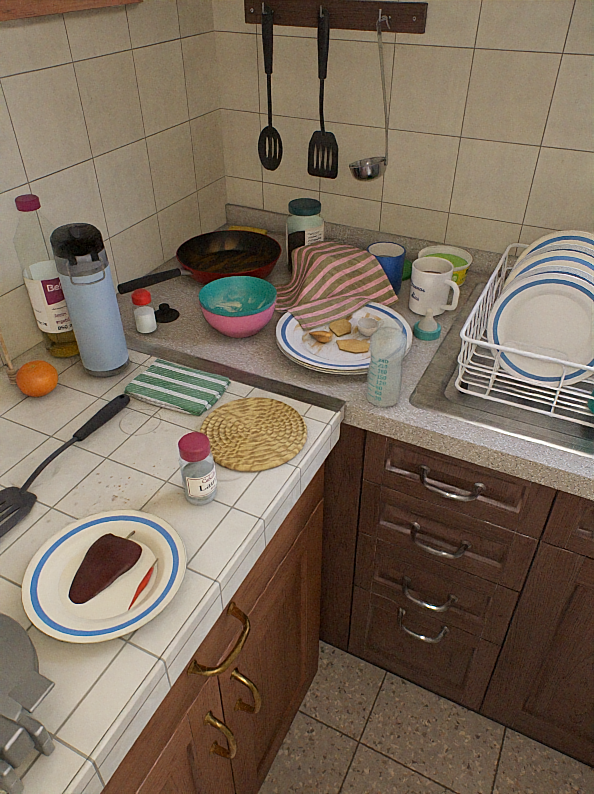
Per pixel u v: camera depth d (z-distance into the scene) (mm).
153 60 1246
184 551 754
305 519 1073
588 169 1205
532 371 1012
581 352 972
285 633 1160
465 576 1161
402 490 1111
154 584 730
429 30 1198
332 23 1257
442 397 1028
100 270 965
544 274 937
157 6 1218
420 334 1172
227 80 1442
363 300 1231
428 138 1308
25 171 1046
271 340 1176
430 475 1067
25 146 1033
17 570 757
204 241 1474
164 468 898
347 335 1161
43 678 616
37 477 884
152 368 1082
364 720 1488
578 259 991
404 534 1175
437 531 1130
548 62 1140
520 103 1196
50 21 1014
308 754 1428
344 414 1029
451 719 1490
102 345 1032
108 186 1227
